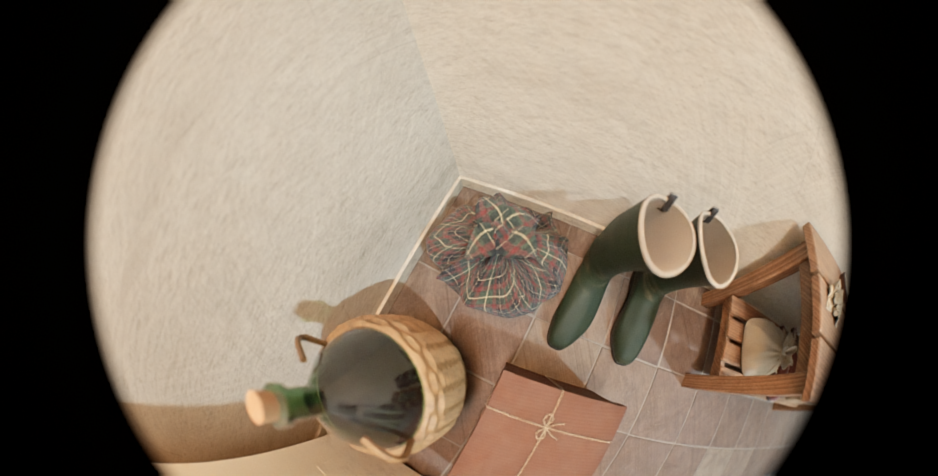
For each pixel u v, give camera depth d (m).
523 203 0.678
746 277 0.277
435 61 0.369
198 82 0.080
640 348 0.420
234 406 0.206
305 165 0.277
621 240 0.301
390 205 0.498
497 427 0.305
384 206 0.482
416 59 0.362
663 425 0.345
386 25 0.260
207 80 0.090
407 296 0.645
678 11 0.091
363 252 0.473
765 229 0.198
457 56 0.341
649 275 0.421
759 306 0.318
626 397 0.419
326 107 0.263
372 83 0.312
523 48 0.276
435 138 0.542
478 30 0.274
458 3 0.234
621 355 0.437
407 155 0.480
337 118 0.290
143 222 0.067
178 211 0.115
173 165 0.093
